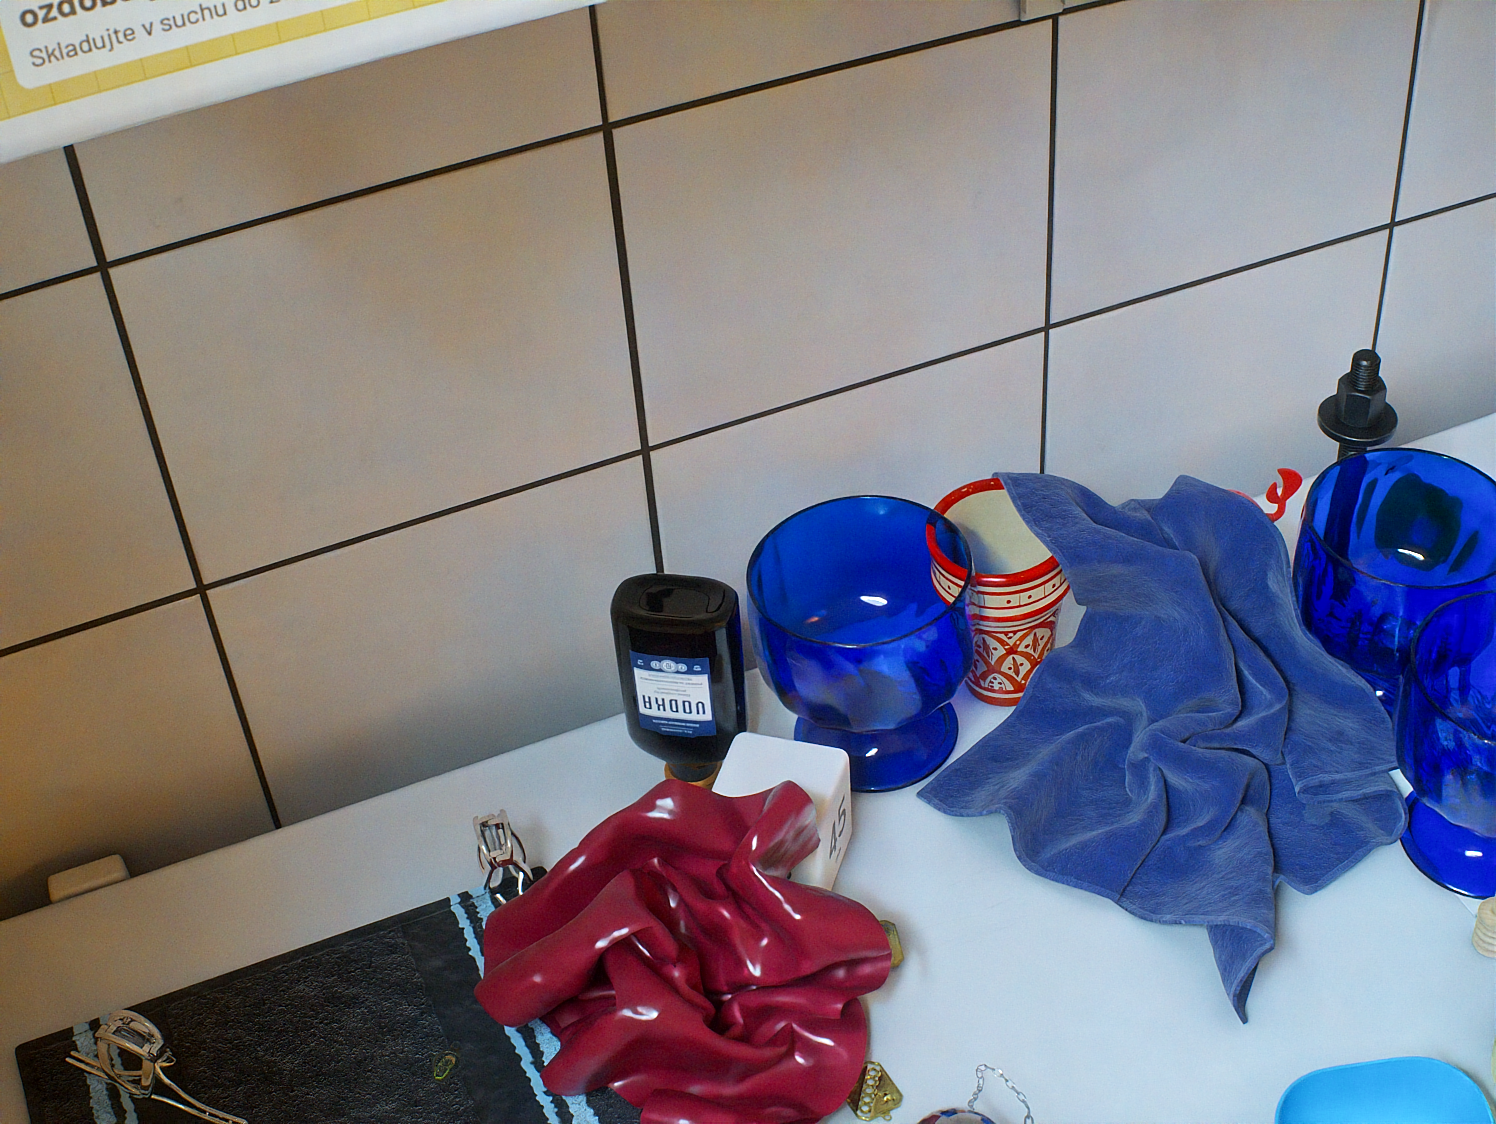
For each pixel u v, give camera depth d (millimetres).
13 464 960
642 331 1060
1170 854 1030
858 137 1039
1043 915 1025
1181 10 1068
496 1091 962
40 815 1096
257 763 1137
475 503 1087
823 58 1001
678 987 942
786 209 1049
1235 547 1096
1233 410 1274
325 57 579
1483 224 1263
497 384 1044
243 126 903
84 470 978
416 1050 984
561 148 975
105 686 1061
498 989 947
